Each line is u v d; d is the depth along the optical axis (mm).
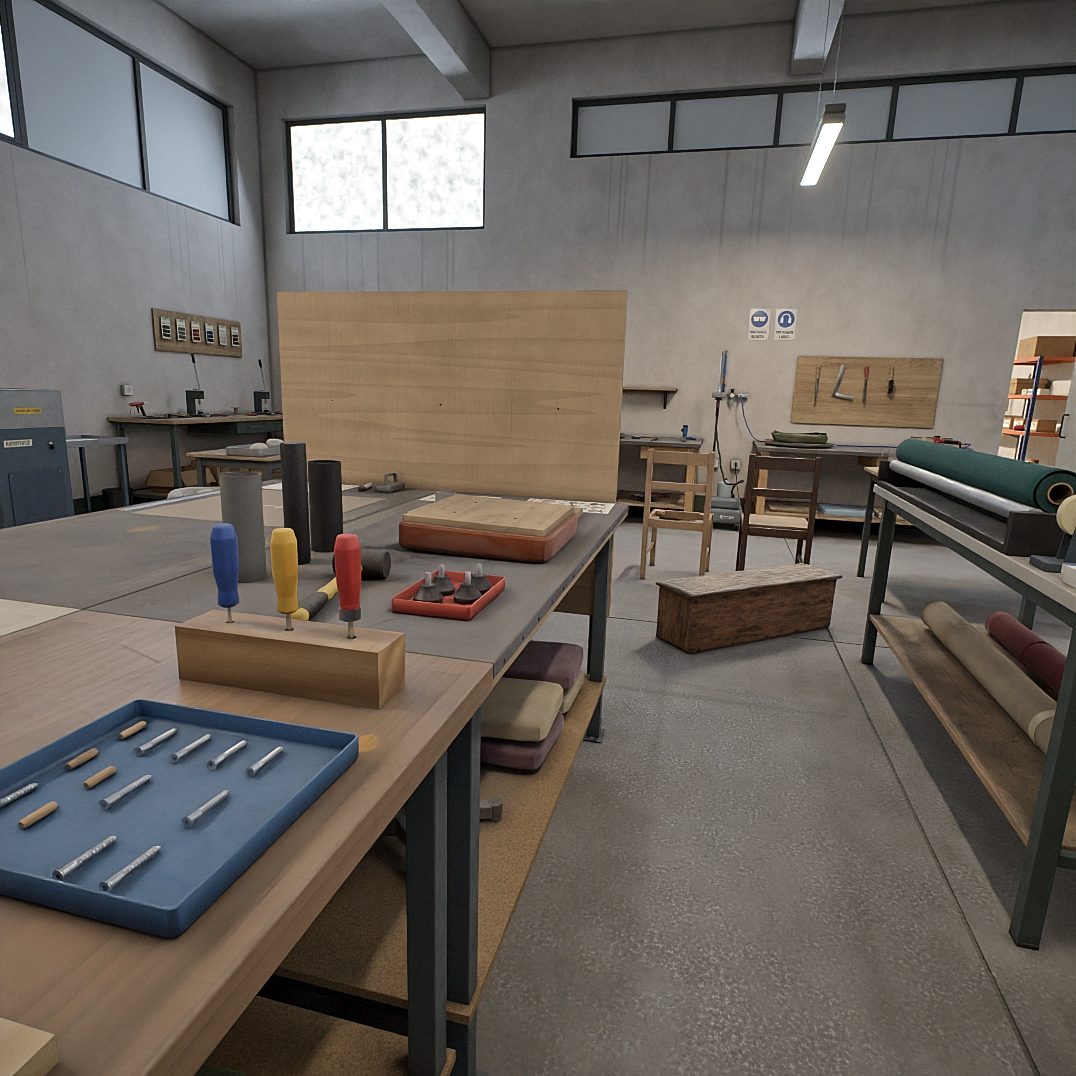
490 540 1495
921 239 6331
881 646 3505
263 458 4310
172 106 6645
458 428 2465
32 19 5281
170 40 6425
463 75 6528
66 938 455
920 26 6012
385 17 6401
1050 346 7849
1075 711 1448
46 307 5470
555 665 2175
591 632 2493
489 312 2353
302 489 1393
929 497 2772
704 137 6700
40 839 547
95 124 5869
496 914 1332
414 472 2542
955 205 6213
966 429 6552
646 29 6463
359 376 2519
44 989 417
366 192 7639
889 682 3055
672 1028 1347
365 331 2478
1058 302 6168
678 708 2733
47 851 534
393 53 7084
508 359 2369
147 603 1144
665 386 7159
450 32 5961
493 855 1500
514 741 1841
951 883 1782
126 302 6195
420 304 2407
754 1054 1299
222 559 826
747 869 1810
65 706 776
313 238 7787
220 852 539
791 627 3622
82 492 5922
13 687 820
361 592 1243
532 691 1977
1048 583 1493
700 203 6728
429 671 905
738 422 7052
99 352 5969
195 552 1495
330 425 2588
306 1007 1367
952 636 2658
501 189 7169
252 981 456
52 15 5429
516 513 1641
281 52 7140
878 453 5918
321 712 782
